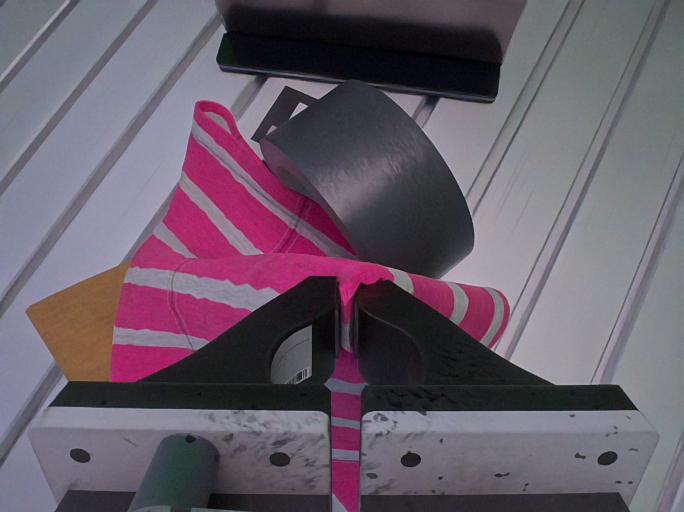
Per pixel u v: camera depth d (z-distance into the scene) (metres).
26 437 0.266
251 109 0.320
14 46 0.342
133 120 0.322
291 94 0.322
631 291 0.291
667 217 0.300
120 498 0.067
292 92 0.322
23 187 0.309
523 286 0.281
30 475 0.260
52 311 0.265
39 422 0.063
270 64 0.319
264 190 0.261
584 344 0.271
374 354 0.116
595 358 0.269
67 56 0.338
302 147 0.189
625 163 0.301
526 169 0.302
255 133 0.315
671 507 0.247
